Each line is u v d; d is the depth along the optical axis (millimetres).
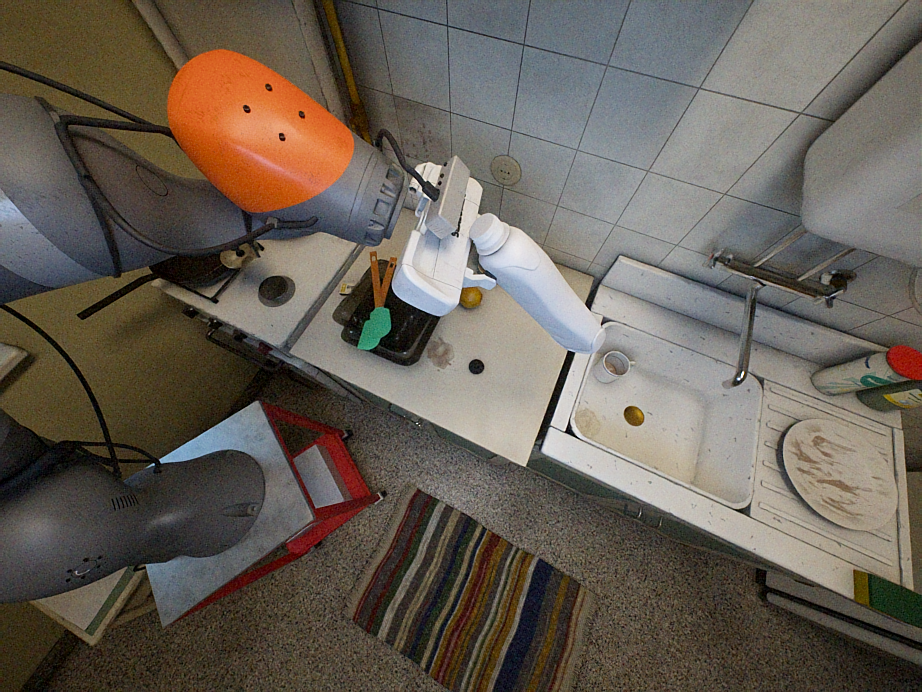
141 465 1248
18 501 406
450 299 344
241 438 849
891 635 922
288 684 1240
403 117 782
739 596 1342
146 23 793
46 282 253
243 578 935
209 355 1332
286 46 693
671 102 534
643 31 477
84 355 943
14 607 1037
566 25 509
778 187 570
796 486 717
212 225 344
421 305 359
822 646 1277
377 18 619
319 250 1021
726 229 674
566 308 427
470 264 979
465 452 1570
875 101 388
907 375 658
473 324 899
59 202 223
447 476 1528
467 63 618
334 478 1245
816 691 1225
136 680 1247
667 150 596
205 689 1236
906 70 363
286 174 285
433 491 1503
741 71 469
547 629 1299
